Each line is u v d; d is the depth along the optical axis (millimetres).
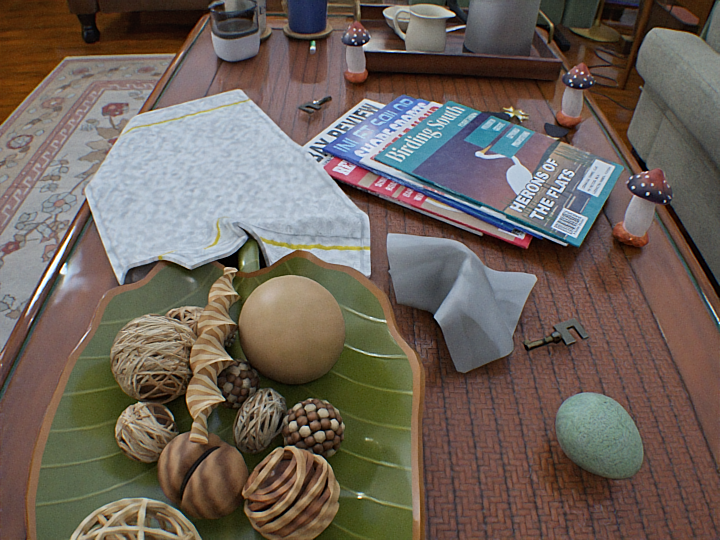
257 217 636
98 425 409
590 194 655
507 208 627
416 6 952
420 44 943
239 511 382
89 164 1615
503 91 928
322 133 770
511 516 405
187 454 355
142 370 396
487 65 932
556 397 485
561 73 994
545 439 454
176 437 375
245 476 367
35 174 1575
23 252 1325
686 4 1630
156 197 659
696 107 1194
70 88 1994
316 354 413
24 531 373
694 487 418
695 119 1201
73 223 627
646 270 607
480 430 460
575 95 798
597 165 704
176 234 611
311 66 972
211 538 366
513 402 481
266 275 509
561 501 413
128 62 2163
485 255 621
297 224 604
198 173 697
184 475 353
